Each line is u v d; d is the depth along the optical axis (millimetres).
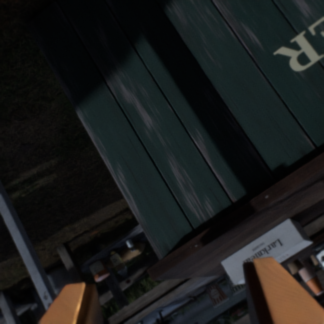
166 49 1662
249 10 1591
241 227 1522
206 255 1611
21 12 1827
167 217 1583
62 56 1783
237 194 1524
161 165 1613
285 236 1785
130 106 1675
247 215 1458
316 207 1890
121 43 1717
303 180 1423
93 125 1709
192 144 1590
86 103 1728
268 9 1573
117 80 1703
